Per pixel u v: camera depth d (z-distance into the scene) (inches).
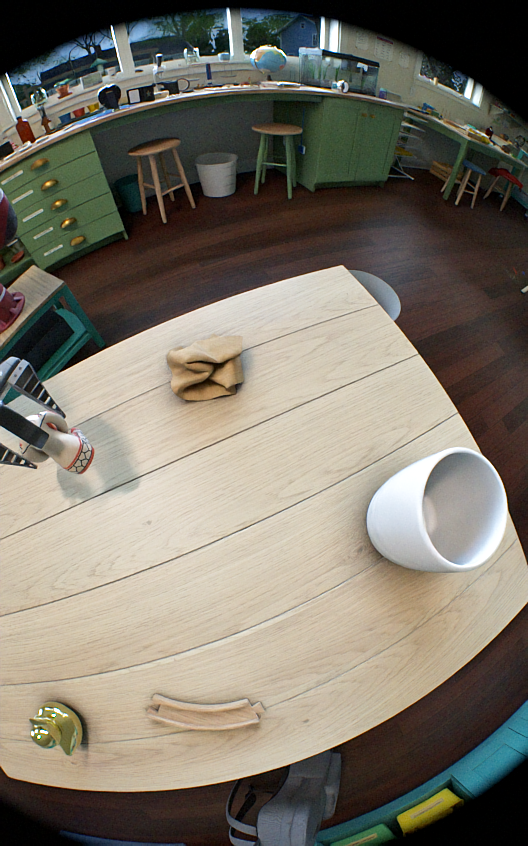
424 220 58.96
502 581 13.40
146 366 19.82
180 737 11.83
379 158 53.91
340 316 20.51
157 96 31.21
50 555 15.90
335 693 12.46
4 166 27.26
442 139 60.54
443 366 42.91
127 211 63.24
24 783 19.59
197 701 12.76
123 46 21.17
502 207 65.95
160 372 19.58
